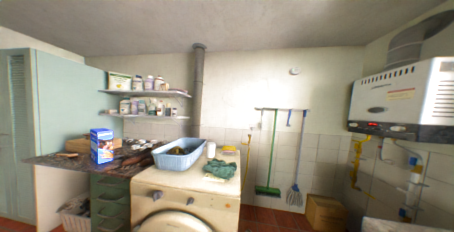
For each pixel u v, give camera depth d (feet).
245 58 3.373
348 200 3.005
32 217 2.596
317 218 2.894
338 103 3.069
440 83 1.554
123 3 2.049
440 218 1.666
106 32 2.850
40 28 2.811
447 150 1.657
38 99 2.389
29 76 2.298
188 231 1.384
